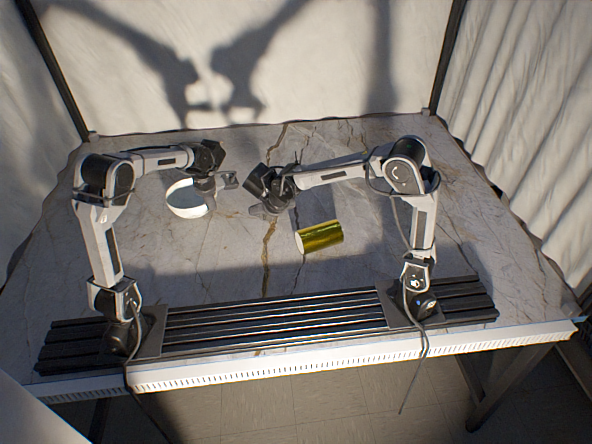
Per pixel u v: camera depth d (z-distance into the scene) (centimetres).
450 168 140.3
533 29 107.1
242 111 162.2
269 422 160.6
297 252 111.9
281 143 154.6
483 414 141.9
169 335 88.7
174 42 138.8
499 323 93.9
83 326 90.9
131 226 121.1
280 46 145.4
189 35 137.9
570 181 99.4
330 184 134.8
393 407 164.0
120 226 121.2
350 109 166.5
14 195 113.3
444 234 116.1
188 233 118.4
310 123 165.8
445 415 161.3
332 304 94.1
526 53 111.3
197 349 86.1
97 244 70.0
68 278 106.5
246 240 115.8
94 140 157.5
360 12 140.3
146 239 116.9
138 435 157.8
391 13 142.1
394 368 176.4
